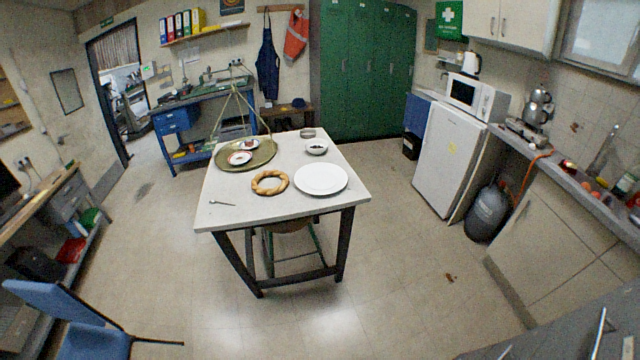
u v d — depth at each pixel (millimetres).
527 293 587
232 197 660
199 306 877
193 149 2011
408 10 1619
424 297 955
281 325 863
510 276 748
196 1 1340
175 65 1709
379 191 1781
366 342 774
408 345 721
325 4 1458
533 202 638
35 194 432
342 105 2169
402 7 1589
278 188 672
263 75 2179
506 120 850
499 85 1081
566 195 431
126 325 584
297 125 2700
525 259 658
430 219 1479
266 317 895
